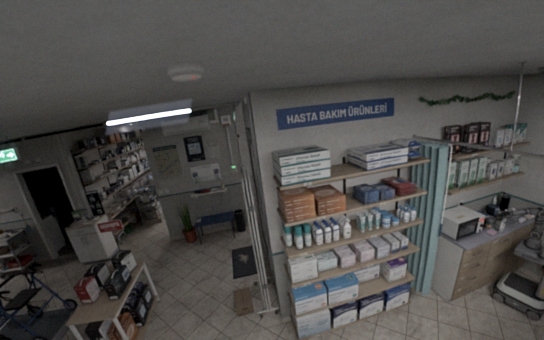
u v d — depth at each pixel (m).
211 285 3.186
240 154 4.362
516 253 2.000
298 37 0.498
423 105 2.076
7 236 3.489
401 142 1.905
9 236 3.522
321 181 1.678
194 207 4.476
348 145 2.020
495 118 2.334
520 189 2.451
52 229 4.406
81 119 1.755
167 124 3.766
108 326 2.158
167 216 4.408
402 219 2.087
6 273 3.749
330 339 2.198
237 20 0.361
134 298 2.449
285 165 1.593
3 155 1.806
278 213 1.960
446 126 2.121
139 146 6.354
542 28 0.477
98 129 4.856
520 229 2.240
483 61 1.077
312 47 0.602
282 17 0.372
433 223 1.988
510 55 0.899
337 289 2.048
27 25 0.237
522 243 2.049
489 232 2.194
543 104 2.072
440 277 2.426
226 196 4.554
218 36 0.426
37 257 4.005
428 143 1.976
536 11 0.366
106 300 2.101
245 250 3.949
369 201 1.859
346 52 0.703
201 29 0.377
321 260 2.033
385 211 2.190
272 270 3.192
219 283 3.212
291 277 1.950
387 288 2.185
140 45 0.400
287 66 0.855
